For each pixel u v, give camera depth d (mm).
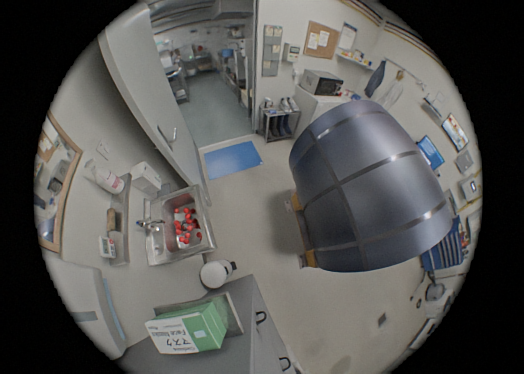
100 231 283
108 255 253
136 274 380
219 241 1377
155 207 658
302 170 945
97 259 225
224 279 914
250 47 1244
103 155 356
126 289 288
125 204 383
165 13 911
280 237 1422
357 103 652
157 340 154
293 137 2119
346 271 548
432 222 291
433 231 276
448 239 623
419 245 303
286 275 1235
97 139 321
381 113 579
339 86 1293
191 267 903
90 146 280
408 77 797
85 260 172
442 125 614
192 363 130
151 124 512
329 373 551
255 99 1628
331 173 694
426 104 753
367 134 568
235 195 1641
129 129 583
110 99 375
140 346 147
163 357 130
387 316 858
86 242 203
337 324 940
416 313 691
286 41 970
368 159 544
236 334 249
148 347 157
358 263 498
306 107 1578
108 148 390
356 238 530
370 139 554
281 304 1093
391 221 420
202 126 2279
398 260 352
